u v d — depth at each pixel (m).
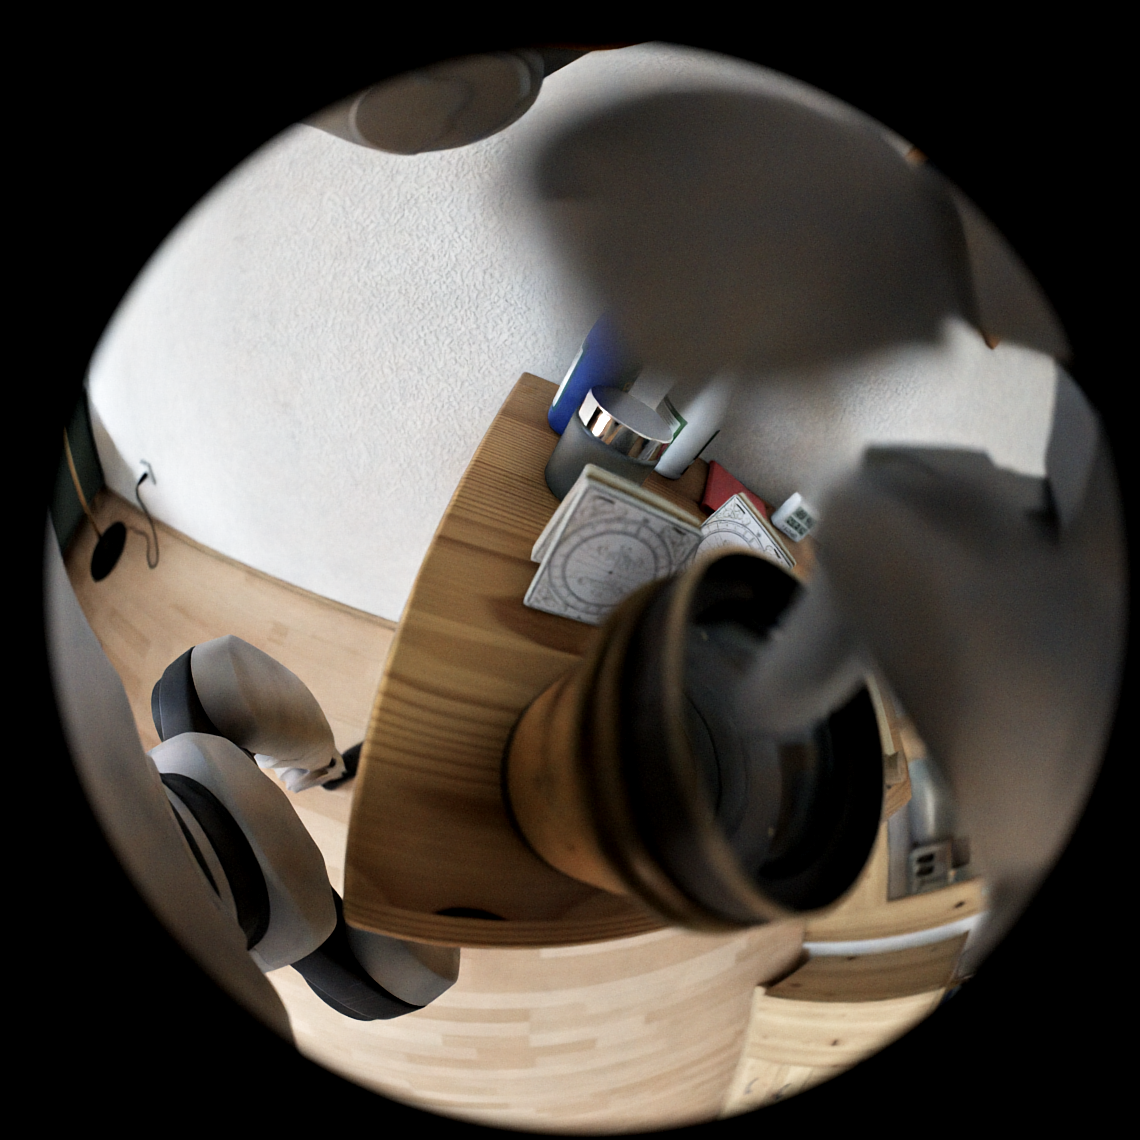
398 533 0.591
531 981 0.458
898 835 1.409
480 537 0.188
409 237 0.205
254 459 0.416
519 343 0.336
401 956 0.098
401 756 0.110
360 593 0.758
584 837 0.066
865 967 0.332
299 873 0.083
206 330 0.175
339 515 0.549
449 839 0.100
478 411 0.408
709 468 0.416
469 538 0.183
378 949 0.094
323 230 0.154
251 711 0.147
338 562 0.662
